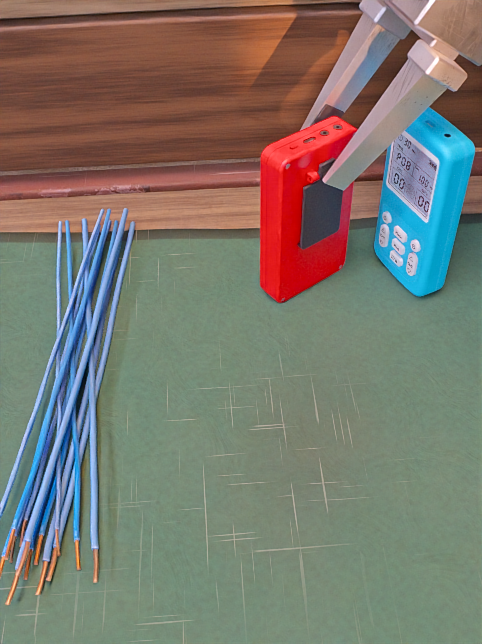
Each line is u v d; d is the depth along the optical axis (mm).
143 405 486
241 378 500
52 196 639
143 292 555
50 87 573
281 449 463
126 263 574
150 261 578
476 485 443
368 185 642
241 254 582
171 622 391
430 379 497
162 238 596
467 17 410
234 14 545
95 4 529
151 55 560
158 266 574
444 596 398
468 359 508
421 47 418
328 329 528
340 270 569
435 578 405
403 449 461
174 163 1995
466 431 469
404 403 485
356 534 423
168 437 469
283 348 517
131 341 523
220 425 475
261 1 536
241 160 2003
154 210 622
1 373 505
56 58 556
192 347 519
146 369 506
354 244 588
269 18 546
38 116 590
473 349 514
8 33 540
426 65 413
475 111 614
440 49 421
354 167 467
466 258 576
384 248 558
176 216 617
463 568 409
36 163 622
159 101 589
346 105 492
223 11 548
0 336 528
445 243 508
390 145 504
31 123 594
